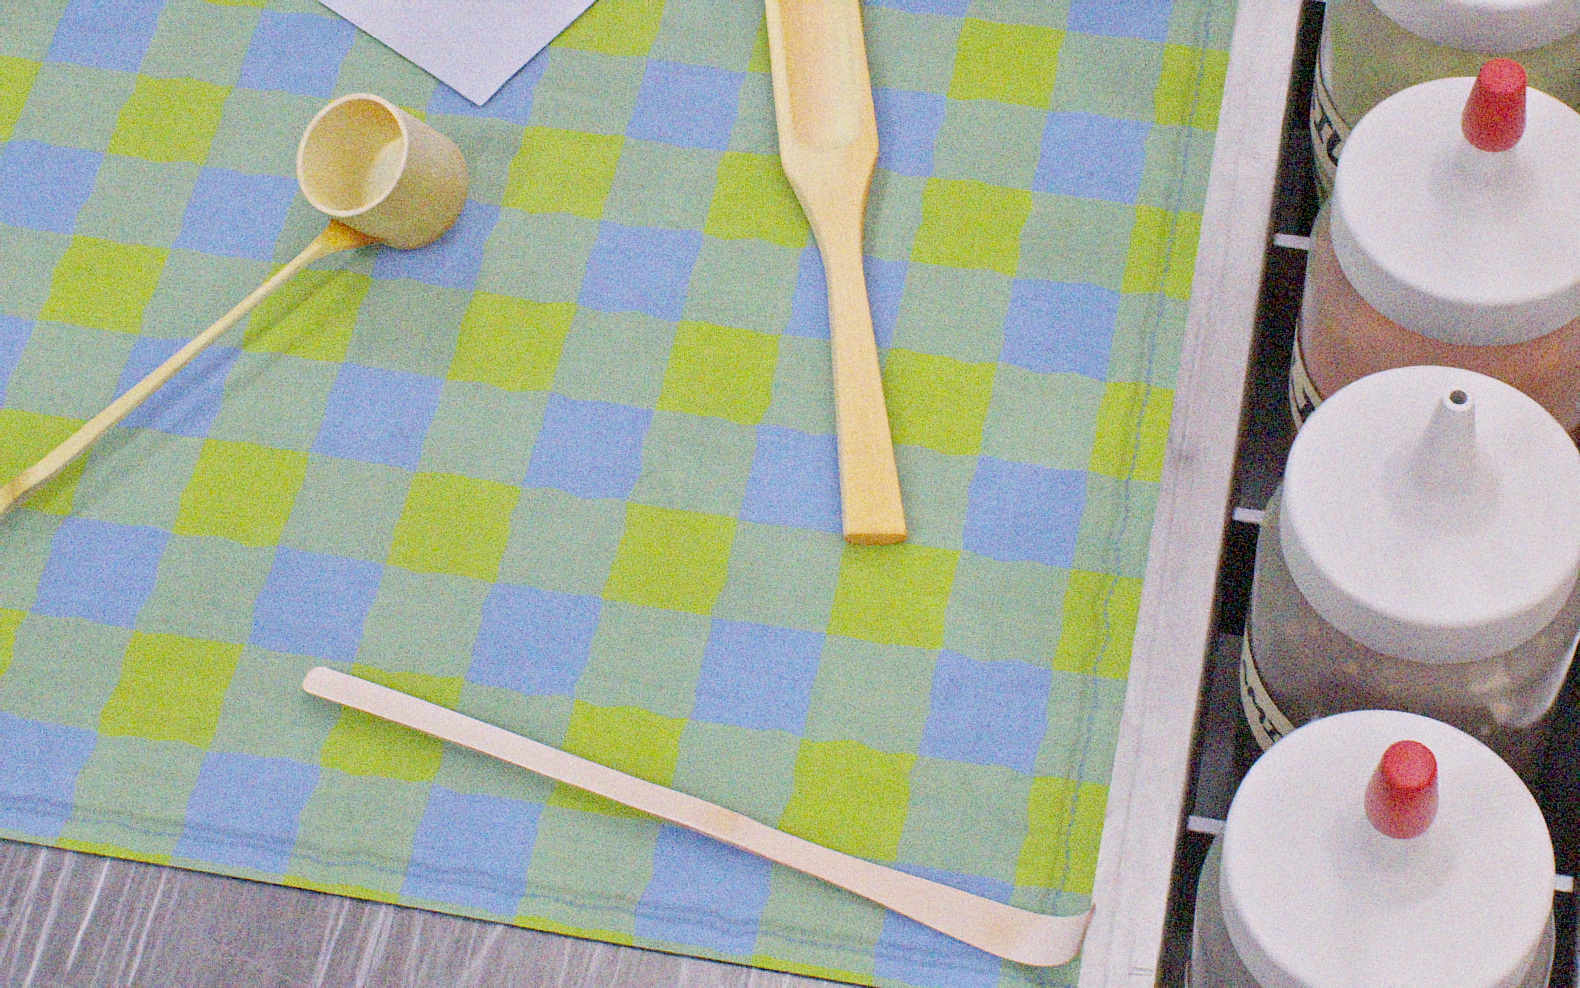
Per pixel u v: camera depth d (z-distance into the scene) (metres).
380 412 0.742
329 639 0.707
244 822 0.682
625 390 0.742
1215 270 0.755
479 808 0.681
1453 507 0.616
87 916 0.672
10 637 0.712
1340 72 0.746
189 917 0.671
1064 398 0.734
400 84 0.799
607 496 0.725
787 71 0.786
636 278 0.760
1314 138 0.776
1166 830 0.672
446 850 0.676
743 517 0.720
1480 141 0.646
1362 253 0.662
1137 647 0.698
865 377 0.734
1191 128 0.778
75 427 0.743
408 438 0.737
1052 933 0.653
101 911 0.673
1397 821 0.557
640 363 0.746
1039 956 0.651
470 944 0.665
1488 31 0.703
